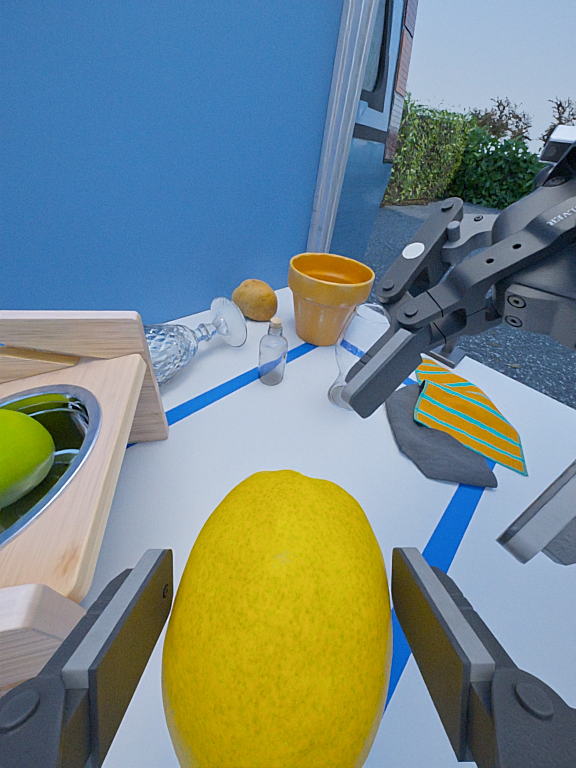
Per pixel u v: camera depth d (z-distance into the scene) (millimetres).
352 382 114
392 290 123
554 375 1854
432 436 371
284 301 630
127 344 234
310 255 502
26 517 142
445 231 125
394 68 804
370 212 1069
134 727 170
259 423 358
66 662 60
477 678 57
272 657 67
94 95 303
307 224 630
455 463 329
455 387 446
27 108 276
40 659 115
